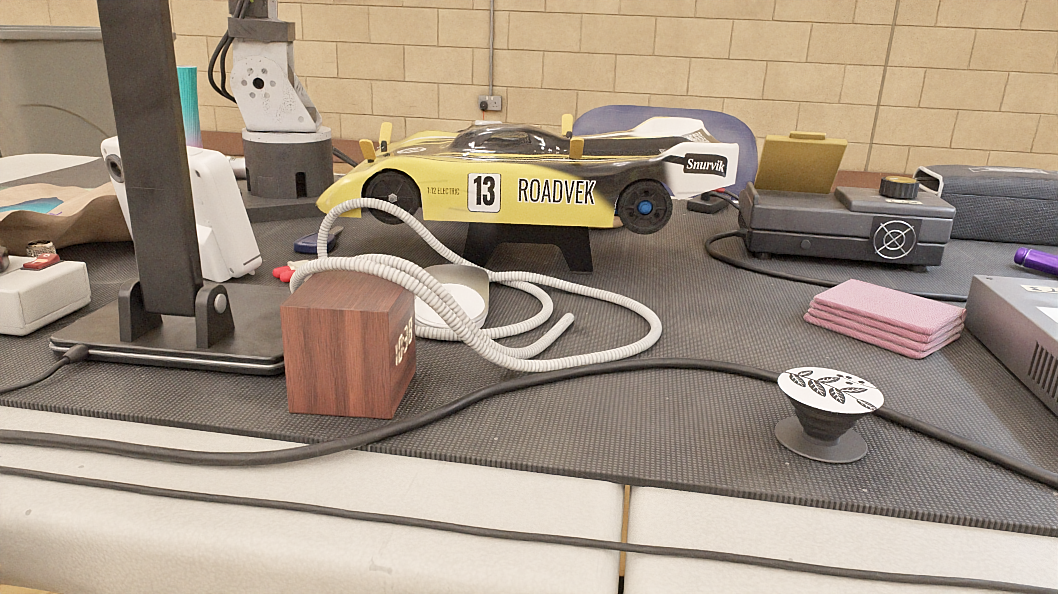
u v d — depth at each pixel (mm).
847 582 305
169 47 406
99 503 335
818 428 385
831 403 376
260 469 365
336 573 309
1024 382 469
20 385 418
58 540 327
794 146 699
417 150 656
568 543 319
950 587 304
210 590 323
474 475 367
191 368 450
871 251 689
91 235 674
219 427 393
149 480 353
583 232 640
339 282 423
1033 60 4261
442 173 581
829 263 711
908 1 4256
